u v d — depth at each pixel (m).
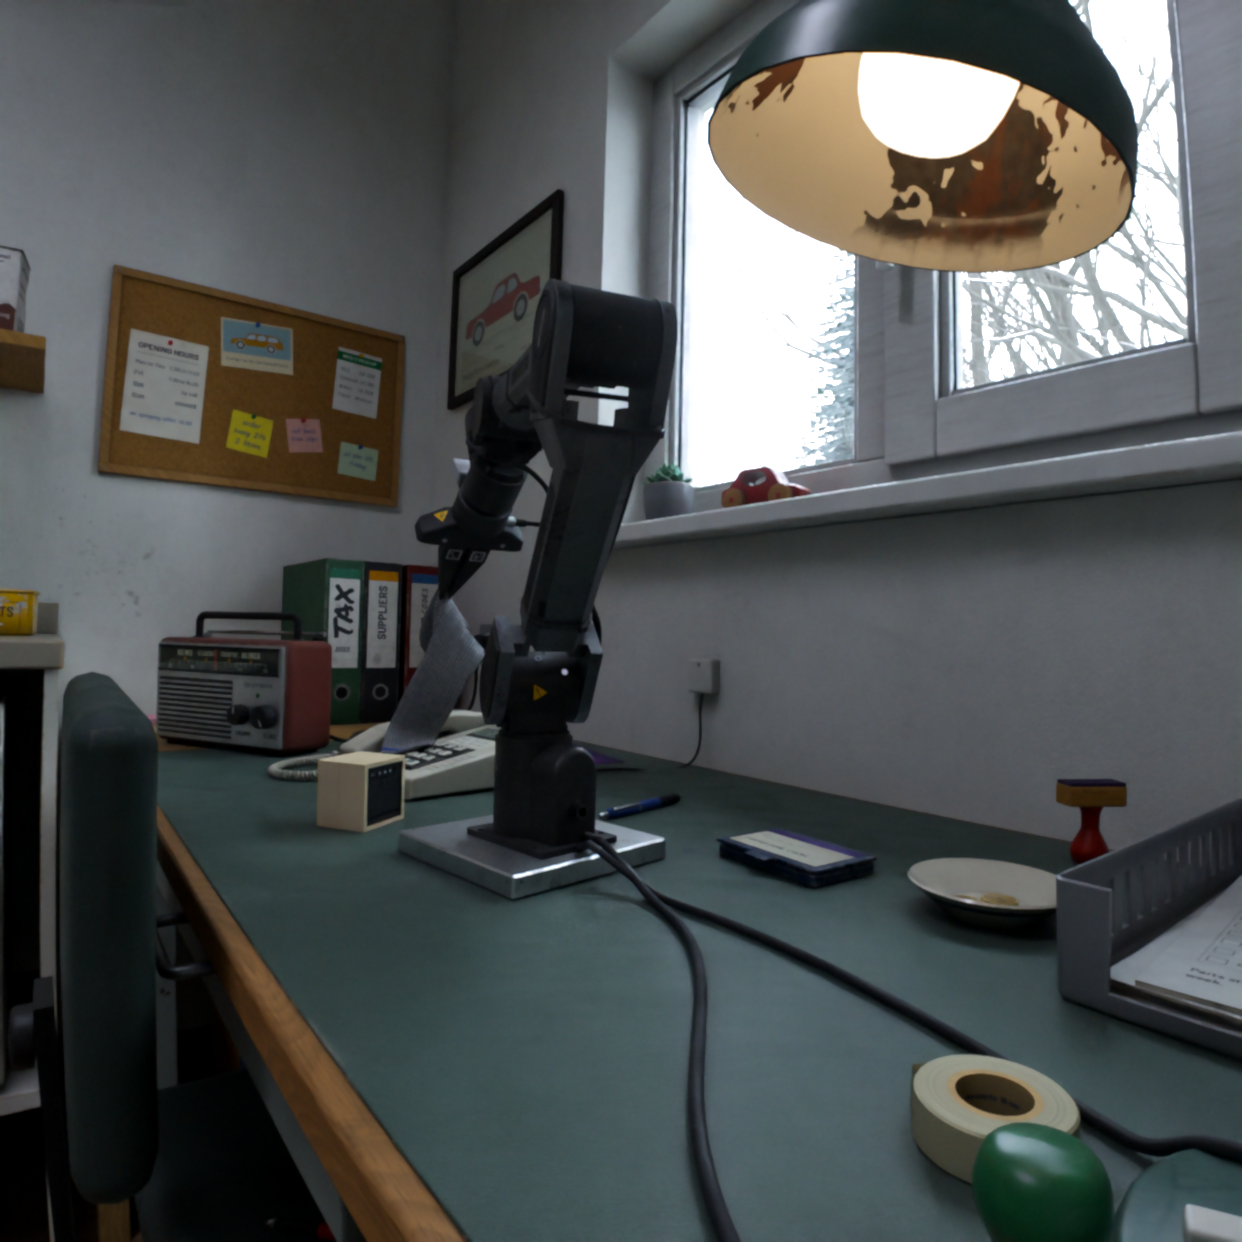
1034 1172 0.158
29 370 1.270
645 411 0.515
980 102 0.231
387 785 0.728
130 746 0.398
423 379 1.897
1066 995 0.383
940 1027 0.350
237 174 1.622
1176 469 0.619
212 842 0.640
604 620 1.326
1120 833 0.690
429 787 0.837
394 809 0.738
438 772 0.845
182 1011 1.545
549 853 0.573
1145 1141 0.257
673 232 1.395
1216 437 0.597
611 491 0.509
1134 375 0.769
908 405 0.977
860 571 0.926
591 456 0.488
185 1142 0.650
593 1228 0.229
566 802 0.593
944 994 0.395
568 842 0.594
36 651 0.949
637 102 1.424
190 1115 0.690
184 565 1.564
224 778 0.913
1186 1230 0.194
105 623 1.474
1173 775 0.658
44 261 1.404
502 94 1.708
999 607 0.790
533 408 0.504
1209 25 0.710
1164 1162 0.234
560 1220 0.232
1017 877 0.546
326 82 1.740
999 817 0.781
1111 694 0.702
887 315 1.005
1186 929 0.448
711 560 1.127
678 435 1.381
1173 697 0.661
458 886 0.555
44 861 0.981
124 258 1.490
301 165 1.708
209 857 0.598
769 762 1.027
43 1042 0.494
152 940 0.411
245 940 0.444
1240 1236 0.188
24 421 1.389
